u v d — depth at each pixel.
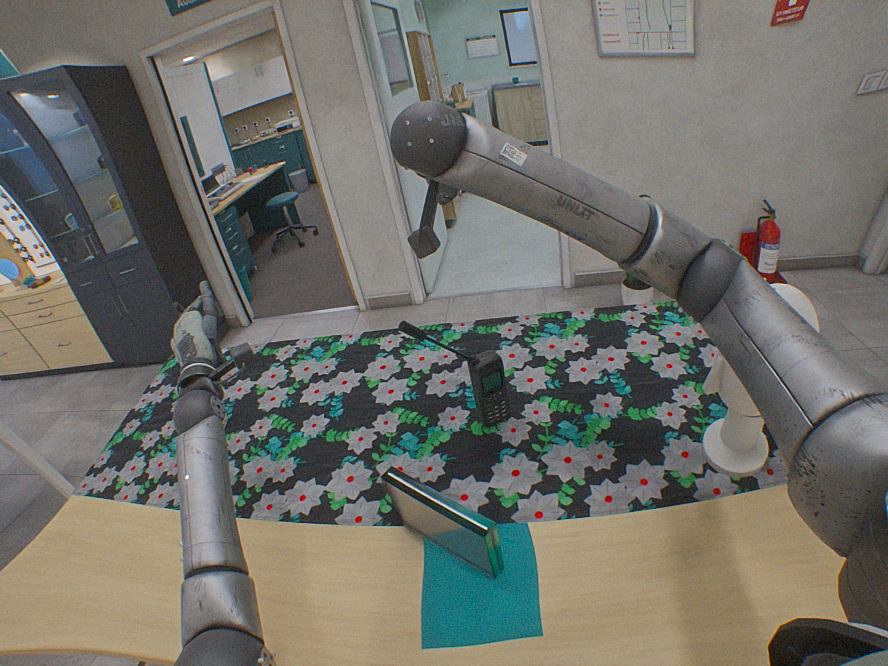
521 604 0.506
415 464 0.730
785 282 2.337
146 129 2.279
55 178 2.101
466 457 0.724
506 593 0.523
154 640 0.506
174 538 0.660
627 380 0.792
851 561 0.187
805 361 0.256
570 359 0.870
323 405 0.892
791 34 1.745
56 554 0.652
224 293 3.044
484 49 5.646
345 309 3.083
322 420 0.856
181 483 0.445
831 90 1.861
